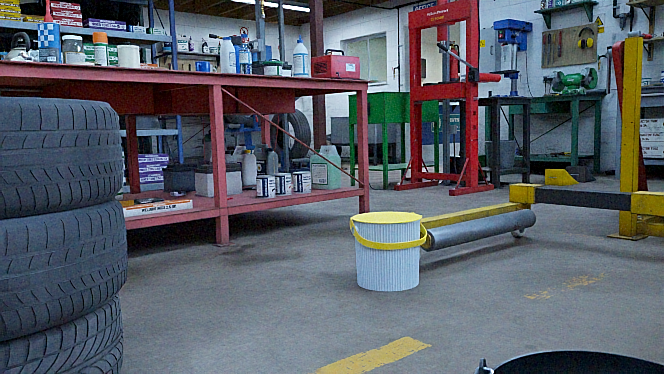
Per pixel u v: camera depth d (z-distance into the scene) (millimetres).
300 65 3186
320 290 2037
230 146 9210
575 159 5841
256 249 2766
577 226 3138
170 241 3034
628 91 2732
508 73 6546
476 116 4732
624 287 1984
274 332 1631
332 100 9663
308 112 10217
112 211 1256
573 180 5190
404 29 8254
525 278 2124
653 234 2826
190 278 2258
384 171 5217
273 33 9821
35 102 1066
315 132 5872
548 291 1956
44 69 2256
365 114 3522
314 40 5746
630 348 1459
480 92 7340
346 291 2015
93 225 1174
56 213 1109
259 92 3699
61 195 1102
